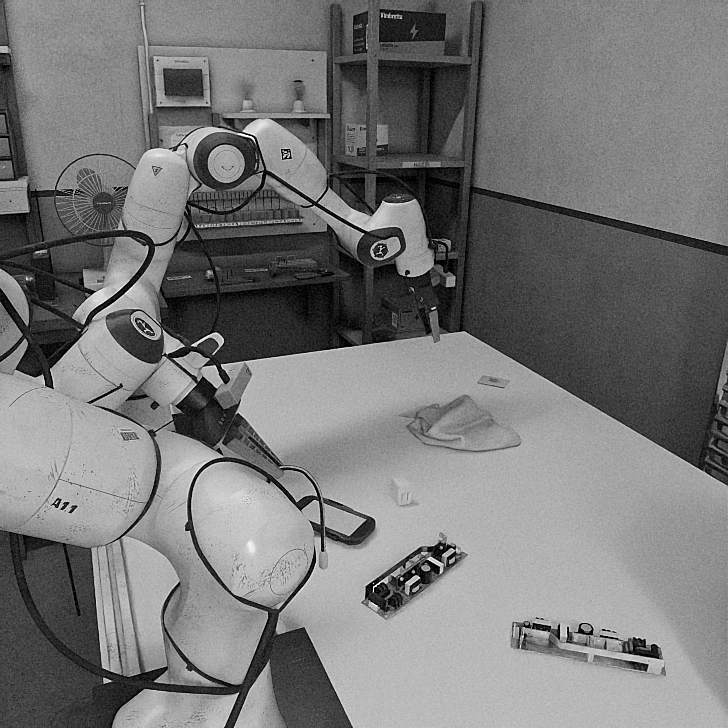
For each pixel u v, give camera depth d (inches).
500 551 46.32
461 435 59.40
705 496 53.03
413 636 38.76
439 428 59.87
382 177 116.80
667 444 75.79
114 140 97.65
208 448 25.84
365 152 107.47
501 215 100.16
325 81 105.30
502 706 34.16
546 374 95.26
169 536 22.72
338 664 36.70
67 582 87.19
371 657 37.22
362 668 36.46
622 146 75.92
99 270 94.68
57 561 91.13
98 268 95.79
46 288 83.02
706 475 56.09
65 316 31.41
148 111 96.66
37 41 89.13
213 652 24.81
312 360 79.72
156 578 43.06
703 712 33.67
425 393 71.27
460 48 103.88
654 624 39.71
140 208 46.68
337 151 110.43
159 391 35.50
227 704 26.08
